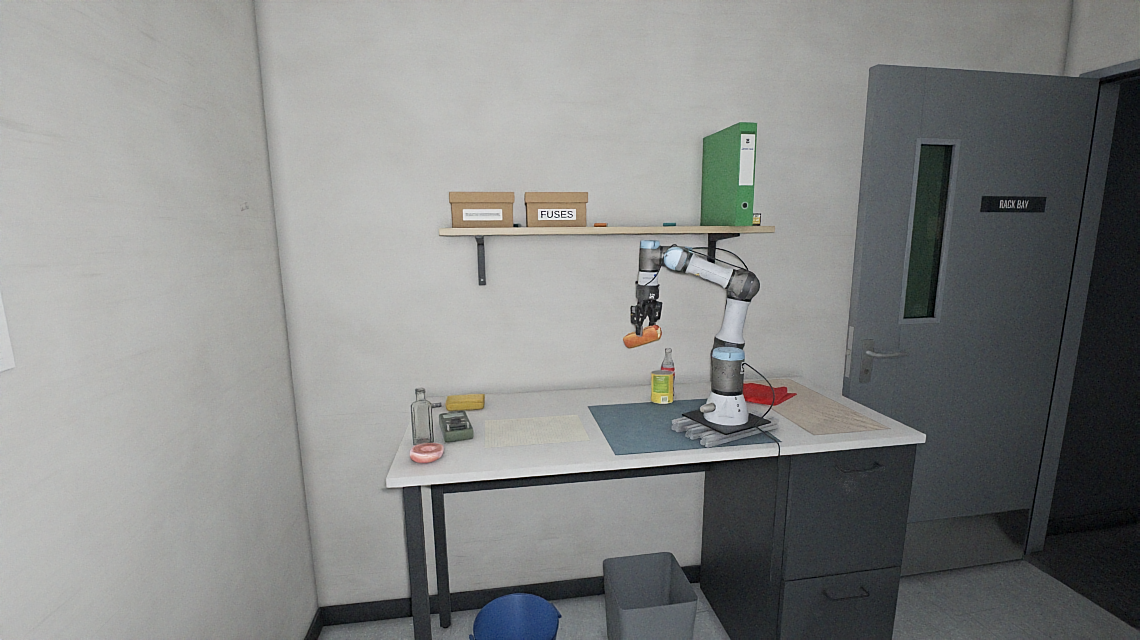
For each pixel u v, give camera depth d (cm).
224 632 126.4
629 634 162.7
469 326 183.6
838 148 194.0
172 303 111.2
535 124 175.2
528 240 181.7
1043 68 202.0
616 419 159.9
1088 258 209.3
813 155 193.0
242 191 145.2
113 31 95.2
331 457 183.9
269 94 160.9
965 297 196.9
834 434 146.9
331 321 175.8
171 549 107.3
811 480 144.6
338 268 173.2
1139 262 226.3
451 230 153.9
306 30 159.4
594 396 183.1
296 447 178.2
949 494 212.4
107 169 92.9
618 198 184.1
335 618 193.6
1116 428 241.0
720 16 178.7
